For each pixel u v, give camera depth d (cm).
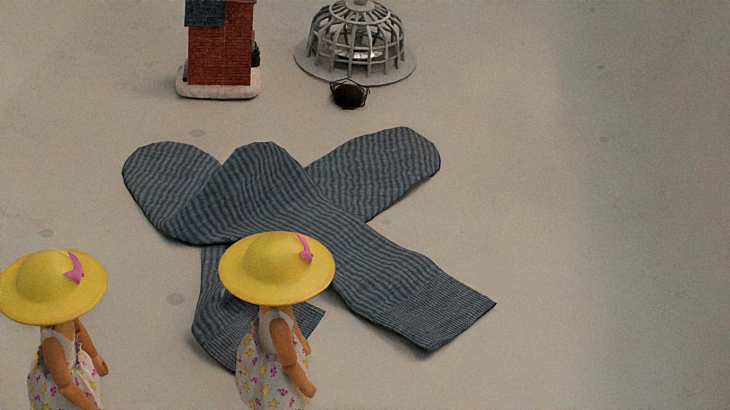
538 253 73.1
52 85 85.1
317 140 82.9
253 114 85.3
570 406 60.8
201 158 78.6
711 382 60.2
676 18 89.1
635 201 78.6
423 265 69.7
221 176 70.6
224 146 81.0
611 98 91.5
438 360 63.5
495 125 87.1
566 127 87.7
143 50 92.3
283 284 48.5
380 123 85.8
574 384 62.4
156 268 68.2
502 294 69.2
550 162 83.1
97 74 88.0
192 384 59.9
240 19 83.4
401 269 69.0
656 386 62.0
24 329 61.9
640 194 79.3
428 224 75.0
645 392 61.7
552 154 84.1
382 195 76.7
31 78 84.1
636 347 65.2
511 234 74.8
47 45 87.6
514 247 73.5
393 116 86.9
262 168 72.0
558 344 65.4
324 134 83.7
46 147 78.1
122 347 61.7
